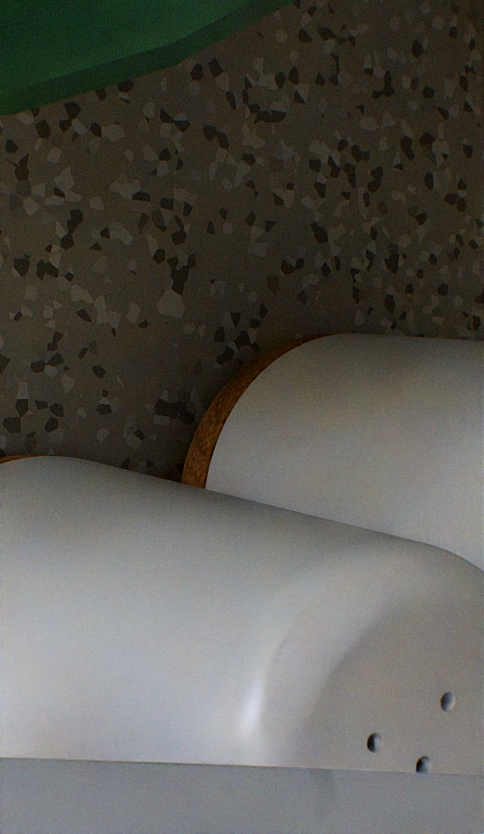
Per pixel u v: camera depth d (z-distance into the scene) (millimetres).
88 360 242
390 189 270
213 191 252
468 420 200
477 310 283
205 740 147
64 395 241
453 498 197
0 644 182
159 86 245
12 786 63
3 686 180
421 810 61
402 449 207
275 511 175
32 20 152
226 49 251
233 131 253
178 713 152
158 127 246
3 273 234
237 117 253
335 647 147
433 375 213
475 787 64
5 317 235
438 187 276
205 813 60
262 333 259
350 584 149
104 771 65
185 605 158
